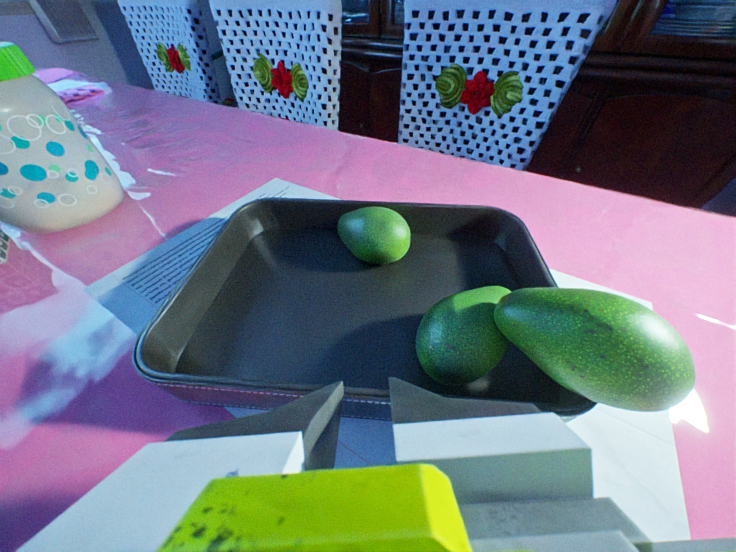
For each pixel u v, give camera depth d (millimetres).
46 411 185
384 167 428
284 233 314
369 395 151
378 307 239
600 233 312
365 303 242
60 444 171
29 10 1050
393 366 201
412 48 692
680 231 304
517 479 51
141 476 53
